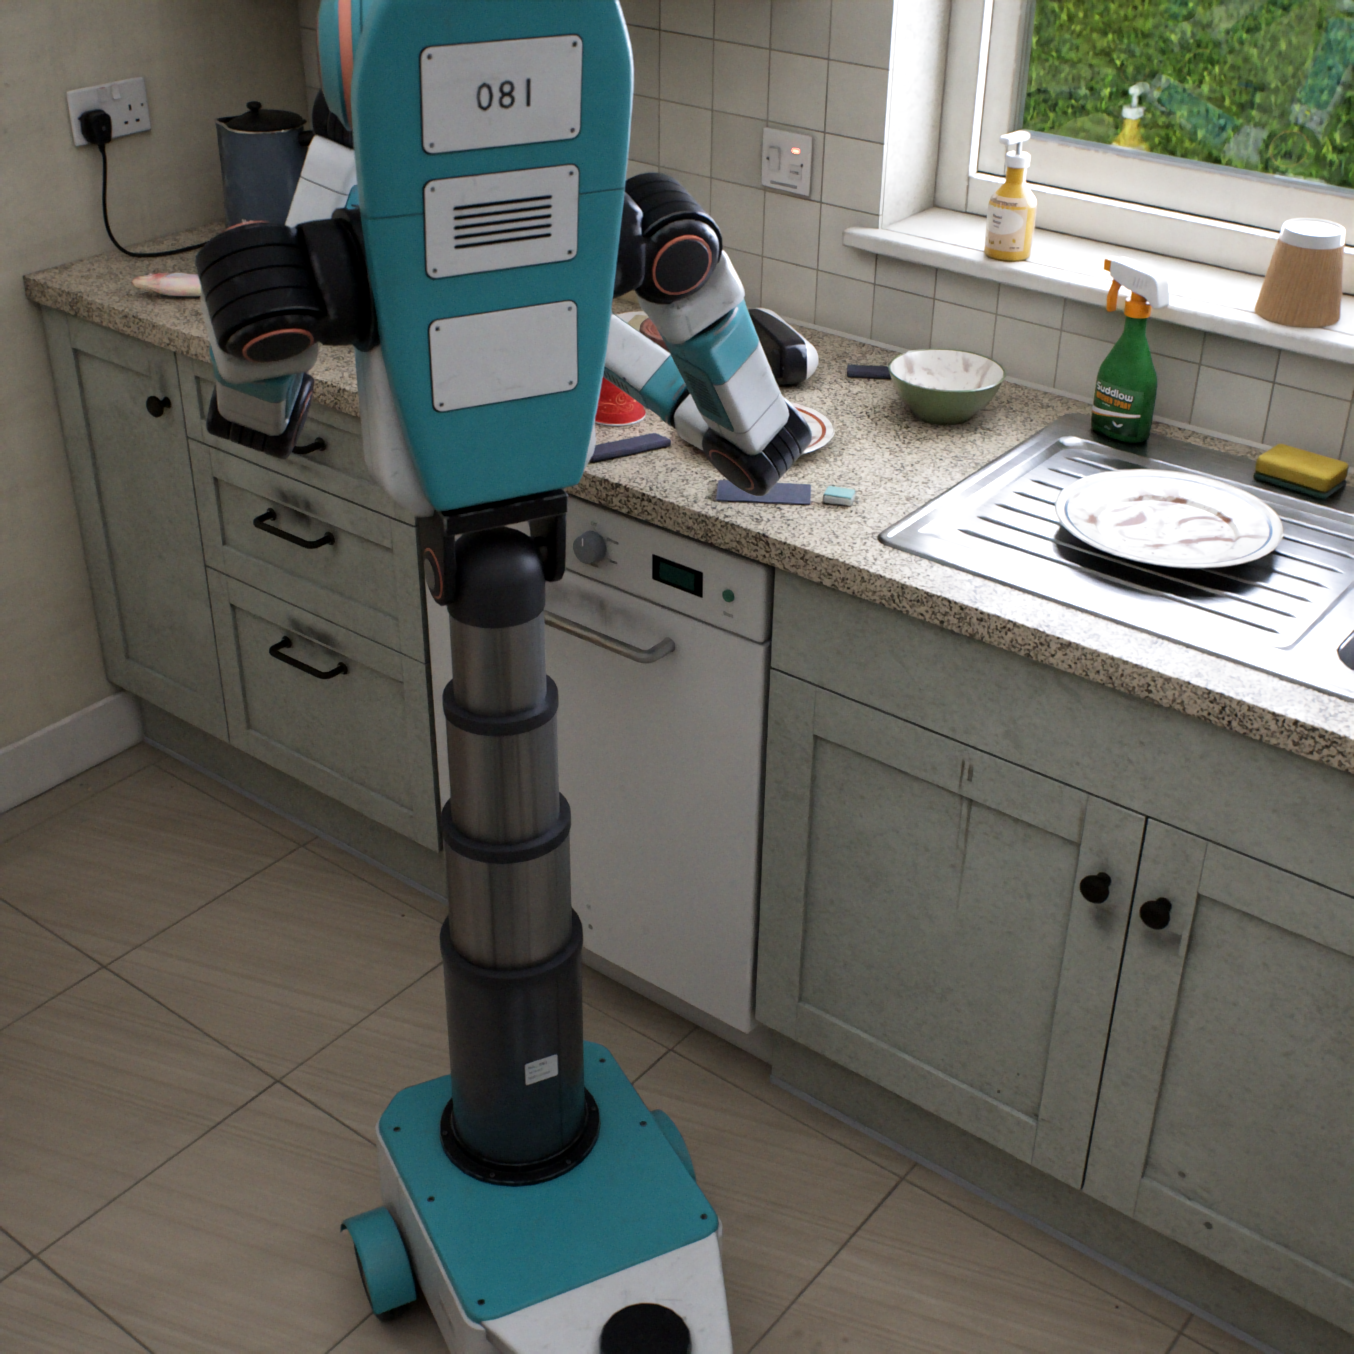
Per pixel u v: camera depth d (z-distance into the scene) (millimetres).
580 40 1504
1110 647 1857
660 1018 2695
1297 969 1890
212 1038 2647
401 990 2742
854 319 2624
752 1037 2610
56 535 3041
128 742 3298
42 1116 2505
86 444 2950
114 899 2924
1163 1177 2127
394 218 1520
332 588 2697
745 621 2170
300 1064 2602
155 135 2942
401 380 1604
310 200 1871
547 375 1665
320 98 1846
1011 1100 2234
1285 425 2278
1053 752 1965
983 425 2363
